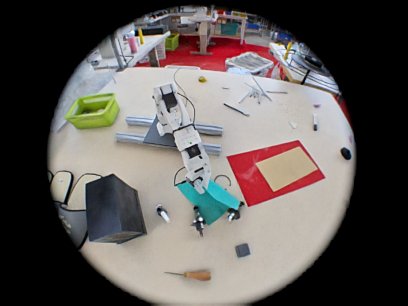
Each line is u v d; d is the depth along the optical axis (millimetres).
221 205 424
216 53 3006
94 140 558
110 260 329
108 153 523
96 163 497
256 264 337
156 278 315
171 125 305
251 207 422
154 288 300
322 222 390
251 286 306
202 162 331
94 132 584
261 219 402
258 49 3345
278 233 379
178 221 397
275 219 402
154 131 539
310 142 574
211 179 472
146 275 317
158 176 474
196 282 314
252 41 3783
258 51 3246
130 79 840
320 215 403
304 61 740
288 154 529
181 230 384
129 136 539
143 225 372
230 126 612
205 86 788
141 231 345
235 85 803
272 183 462
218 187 440
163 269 328
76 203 395
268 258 344
